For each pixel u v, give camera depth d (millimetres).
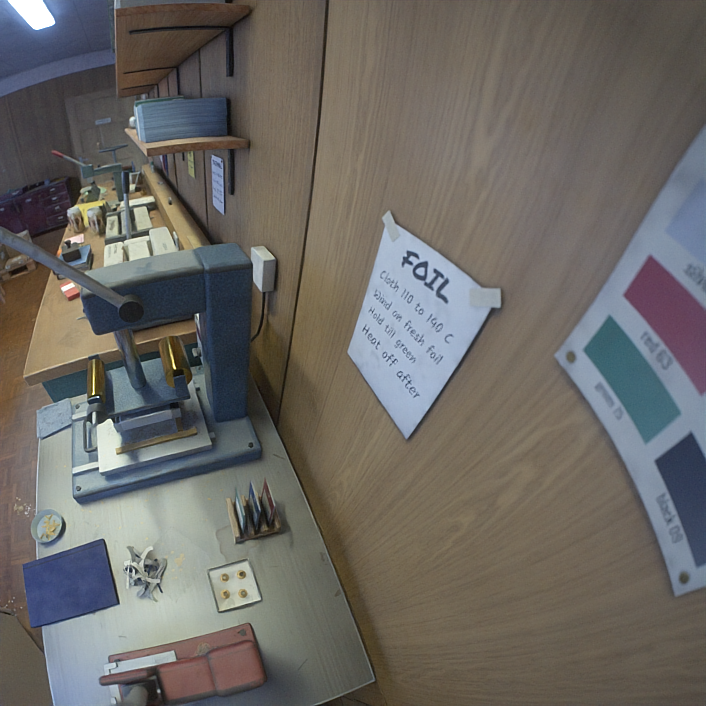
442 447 325
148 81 955
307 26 171
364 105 211
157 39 334
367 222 318
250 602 607
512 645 244
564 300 139
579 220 96
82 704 507
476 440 273
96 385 595
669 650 67
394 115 188
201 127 533
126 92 1246
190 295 480
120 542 681
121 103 2471
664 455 85
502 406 231
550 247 130
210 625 596
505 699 245
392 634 517
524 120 83
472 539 302
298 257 509
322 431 644
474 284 214
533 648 214
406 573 448
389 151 226
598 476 147
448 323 261
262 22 220
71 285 1042
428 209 226
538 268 149
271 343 797
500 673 259
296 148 375
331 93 238
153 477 720
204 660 336
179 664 333
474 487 288
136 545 678
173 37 334
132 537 687
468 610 317
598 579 147
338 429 573
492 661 274
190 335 894
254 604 616
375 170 261
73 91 2262
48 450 805
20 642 1095
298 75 261
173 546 678
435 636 389
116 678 297
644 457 102
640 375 94
